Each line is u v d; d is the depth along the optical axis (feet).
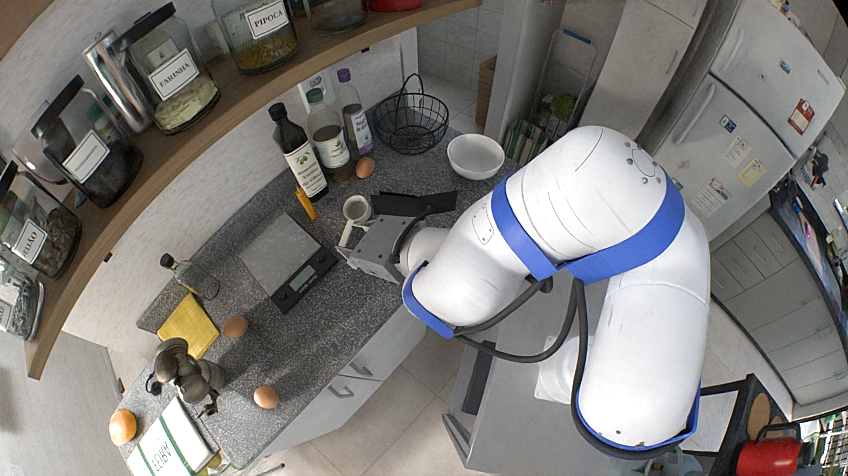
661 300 0.401
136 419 1.468
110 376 3.823
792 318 2.305
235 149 1.654
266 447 1.455
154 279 1.573
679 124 2.825
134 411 1.500
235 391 1.555
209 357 1.656
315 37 1.045
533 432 1.464
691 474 2.008
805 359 1.954
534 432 1.464
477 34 6.079
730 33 1.298
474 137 2.269
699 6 1.652
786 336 2.529
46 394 1.630
